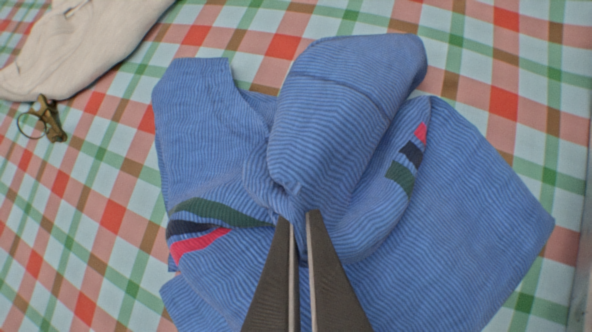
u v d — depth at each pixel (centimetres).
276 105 16.2
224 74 18.1
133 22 22.1
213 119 17.2
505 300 12.4
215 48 21.7
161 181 19.4
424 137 13.4
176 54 22.5
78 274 19.3
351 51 13.0
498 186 13.7
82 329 18.1
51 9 31.1
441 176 14.7
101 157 21.5
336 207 11.8
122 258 18.8
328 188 11.2
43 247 20.8
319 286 7.2
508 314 13.2
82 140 22.5
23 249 21.3
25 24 31.8
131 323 17.5
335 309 6.5
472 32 17.9
